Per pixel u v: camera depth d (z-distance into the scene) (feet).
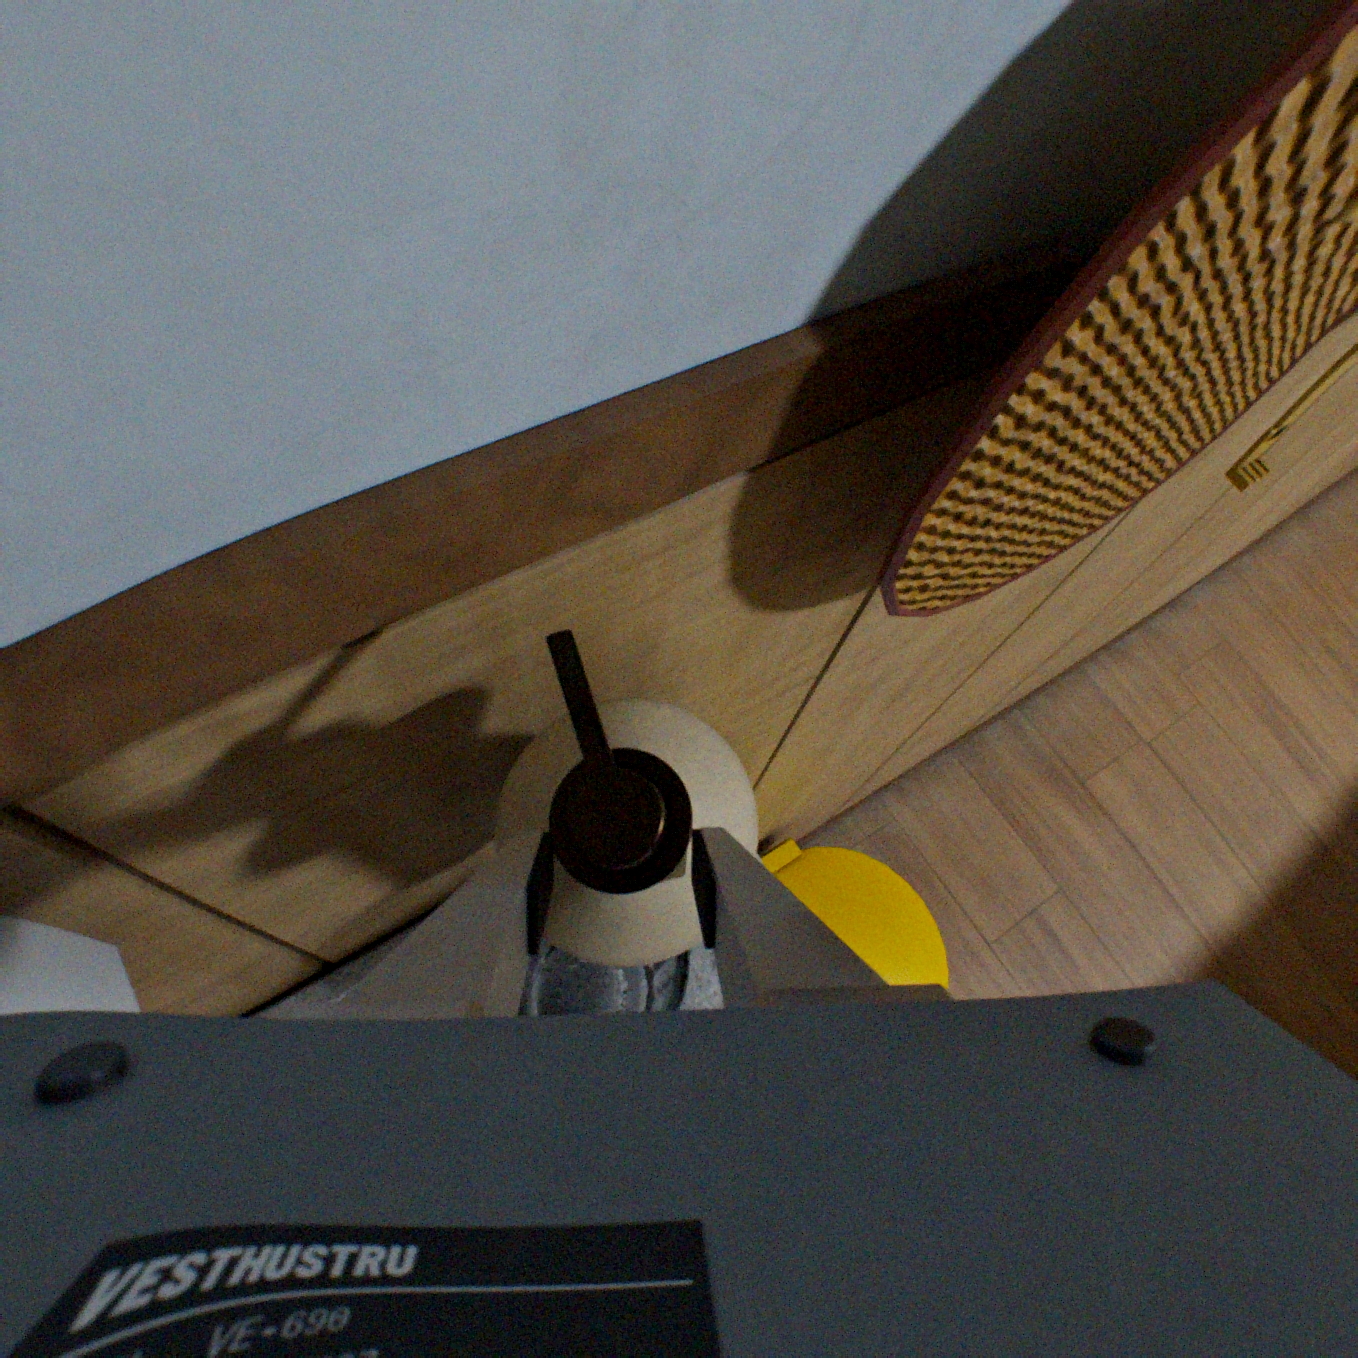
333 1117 0.205
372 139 0.325
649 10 0.342
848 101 0.452
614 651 0.879
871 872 3.239
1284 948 4.591
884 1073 0.232
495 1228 0.170
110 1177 0.178
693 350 0.566
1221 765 5.095
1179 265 0.562
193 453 0.405
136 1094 0.206
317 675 0.607
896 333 0.658
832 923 3.104
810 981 0.354
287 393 0.410
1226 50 0.617
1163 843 4.799
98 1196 0.174
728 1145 0.202
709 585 0.878
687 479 0.658
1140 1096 0.217
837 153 0.484
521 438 0.531
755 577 0.934
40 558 0.394
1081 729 5.076
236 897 0.847
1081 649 4.397
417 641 0.646
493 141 0.359
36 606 0.415
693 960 1.497
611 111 0.379
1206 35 0.587
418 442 0.492
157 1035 0.234
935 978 3.091
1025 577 1.850
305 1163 0.187
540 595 0.693
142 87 0.272
